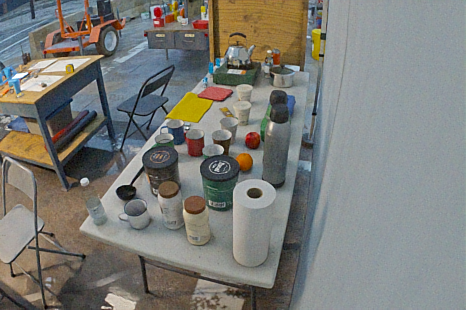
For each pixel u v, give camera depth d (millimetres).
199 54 4934
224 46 2458
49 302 1472
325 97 1641
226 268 944
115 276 1689
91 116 2663
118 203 1180
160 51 5196
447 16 146
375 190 338
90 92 3890
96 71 2452
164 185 1014
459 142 140
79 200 2219
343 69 864
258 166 1358
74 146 2373
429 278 145
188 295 1609
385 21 338
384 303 212
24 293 1487
